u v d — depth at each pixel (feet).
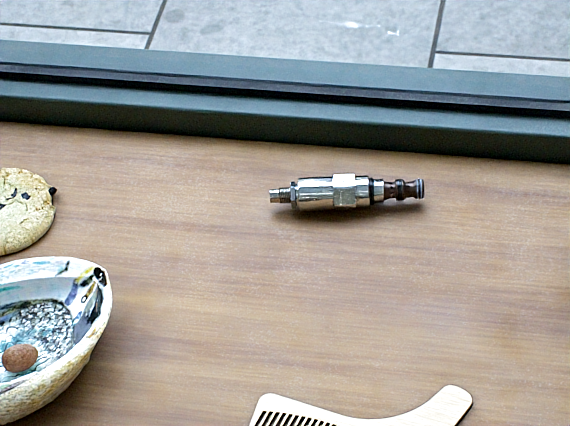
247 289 3.740
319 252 3.806
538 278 3.697
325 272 3.760
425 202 3.897
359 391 3.504
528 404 3.446
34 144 4.151
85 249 3.871
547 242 3.774
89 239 3.894
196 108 4.080
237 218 3.907
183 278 3.780
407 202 3.902
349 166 4.006
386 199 3.871
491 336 3.586
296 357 3.585
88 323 3.625
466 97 3.997
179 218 3.922
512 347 3.559
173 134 4.142
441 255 3.770
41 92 4.168
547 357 3.532
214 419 3.480
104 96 4.138
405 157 4.014
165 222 3.916
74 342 3.613
